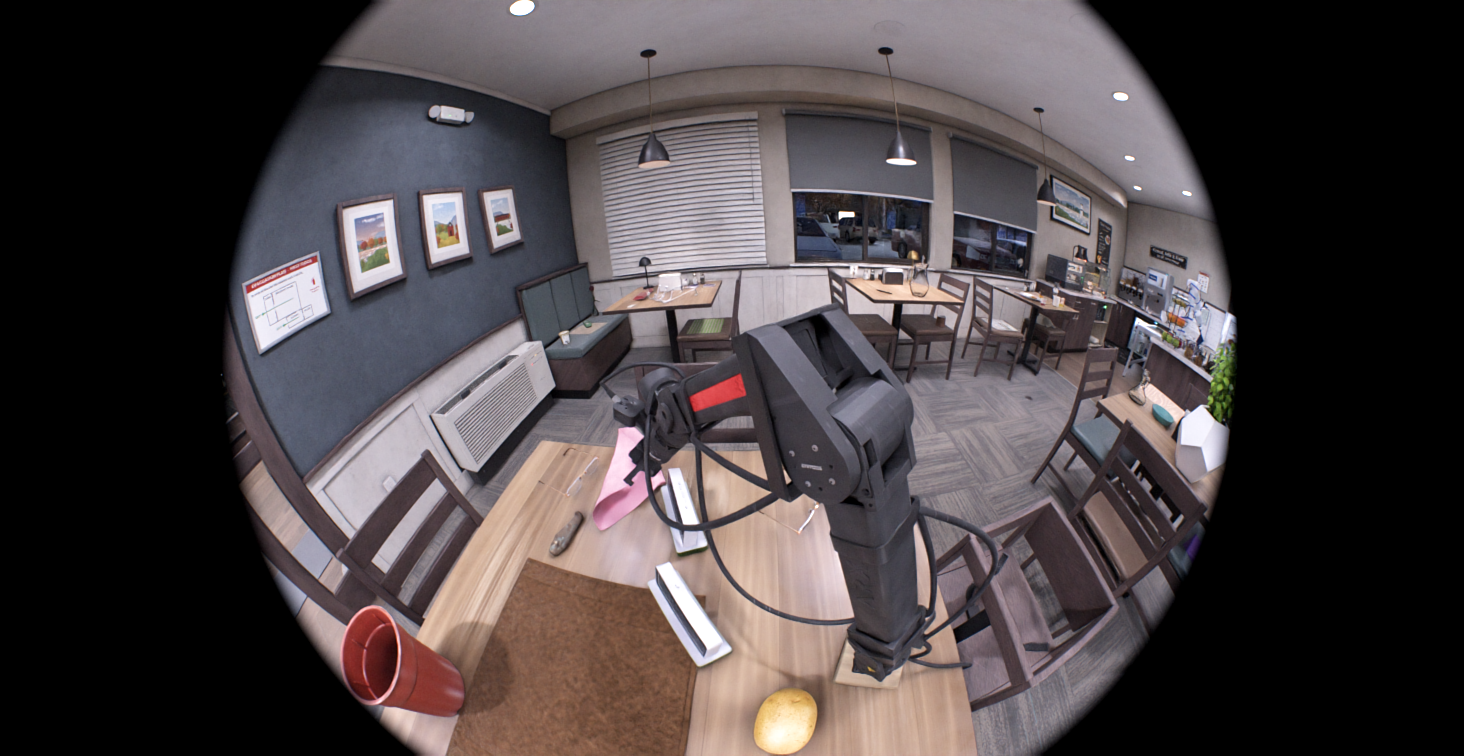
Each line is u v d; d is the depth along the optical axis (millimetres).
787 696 186
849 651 248
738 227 2654
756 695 216
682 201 2579
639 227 2714
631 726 160
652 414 445
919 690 165
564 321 2525
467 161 1226
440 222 1136
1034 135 1475
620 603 348
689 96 1916
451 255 1282
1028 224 2194
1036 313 1956
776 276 2882
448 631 204
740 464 644
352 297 606
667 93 1903
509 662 203
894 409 172
